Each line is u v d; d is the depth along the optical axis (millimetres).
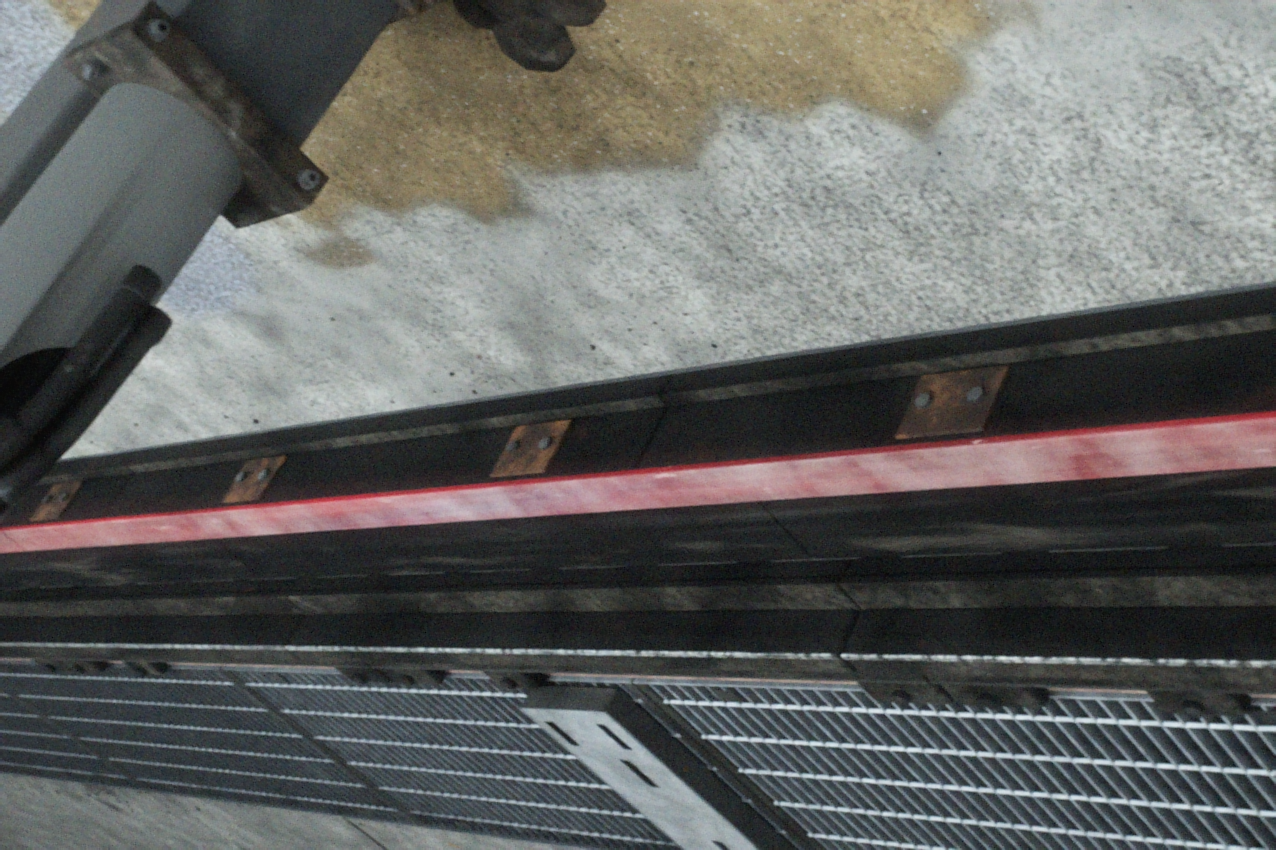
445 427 2301
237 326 2391
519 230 1919
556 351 2090
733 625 2348
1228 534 1764
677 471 1922
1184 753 2278
